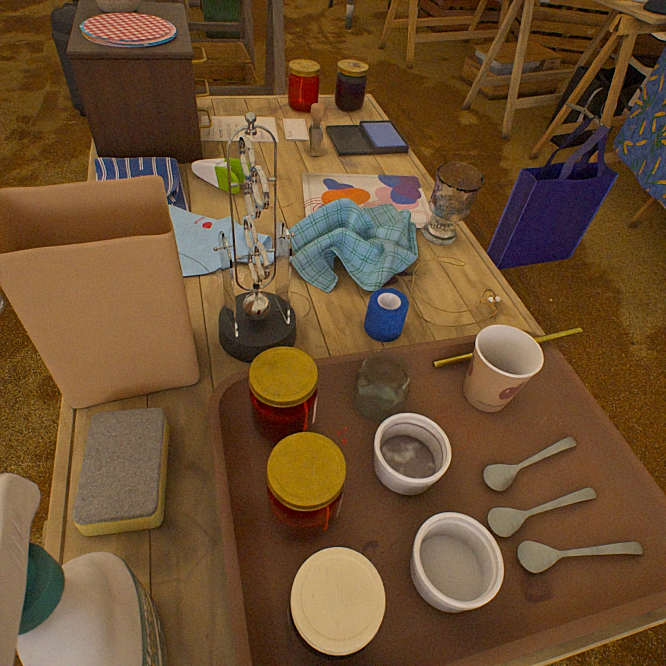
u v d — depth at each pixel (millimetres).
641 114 2092
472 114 2965
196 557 423
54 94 2611
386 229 715
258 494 463
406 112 2892
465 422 541
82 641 238
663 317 1859
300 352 474
